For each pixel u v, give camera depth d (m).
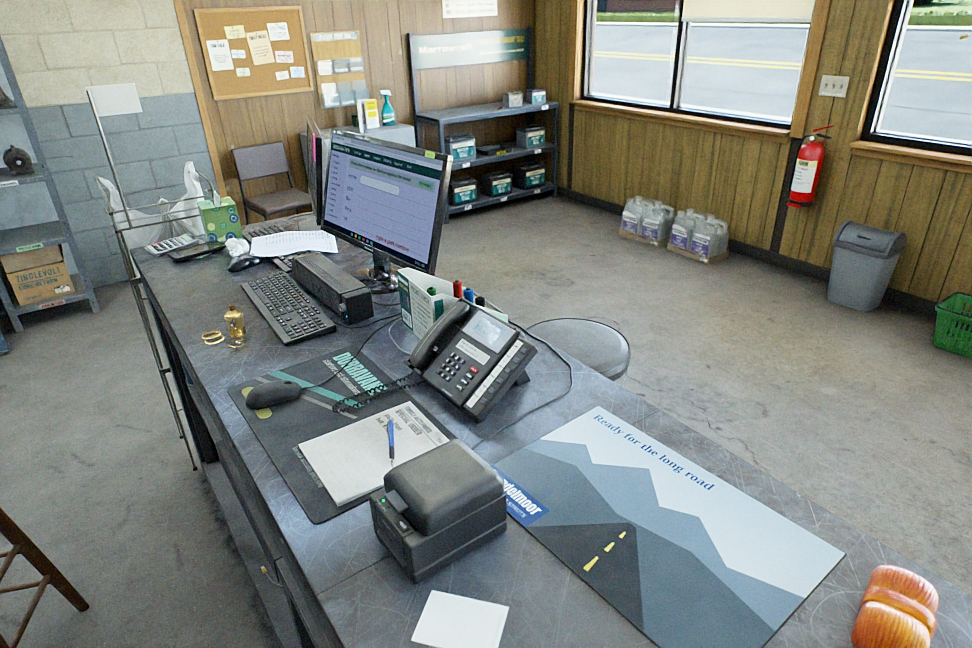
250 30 4.303
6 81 3.649
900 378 3.060
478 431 1.176
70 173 4.011
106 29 3.846
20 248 3.616
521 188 5.813
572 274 4.323
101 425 2.891
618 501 0.999
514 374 1.193
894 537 2.175
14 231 3.866
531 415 1.216
